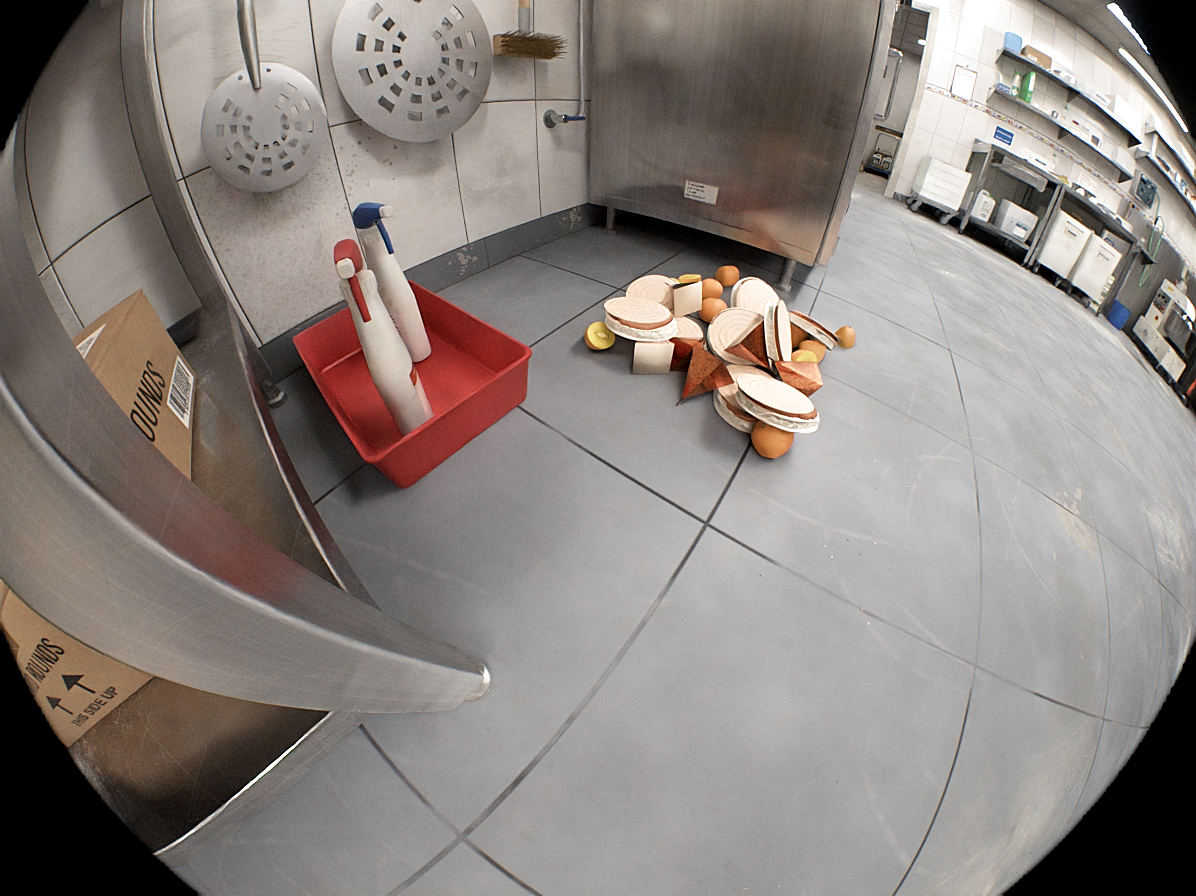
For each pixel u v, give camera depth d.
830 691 0.250
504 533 0.384
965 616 0.275
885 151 5.076
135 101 0.133
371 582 0.325
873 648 0.274
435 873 0.125
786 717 0.239
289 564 0.093
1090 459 0.420
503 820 0.175
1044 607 0.244
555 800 0.193
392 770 0.192
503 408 0.500
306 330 0.527
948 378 0.621
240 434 0.197
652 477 0.446
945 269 1.242
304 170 0.403
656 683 0.273
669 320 0.584
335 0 0.298
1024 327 0.906
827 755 0.204
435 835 0.154
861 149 0.532
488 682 0.258
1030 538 0.328
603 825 0.177
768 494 0.426
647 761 0.220
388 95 0.441
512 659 0.286
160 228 0.276
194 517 0.054
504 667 0.279
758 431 0.454
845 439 0.493
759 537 0.384
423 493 0.415
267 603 0.062
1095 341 0.998
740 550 0.373
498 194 0.798
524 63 0.643
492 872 0.136
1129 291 1.265
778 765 0.206
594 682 0.274
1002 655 0.223
